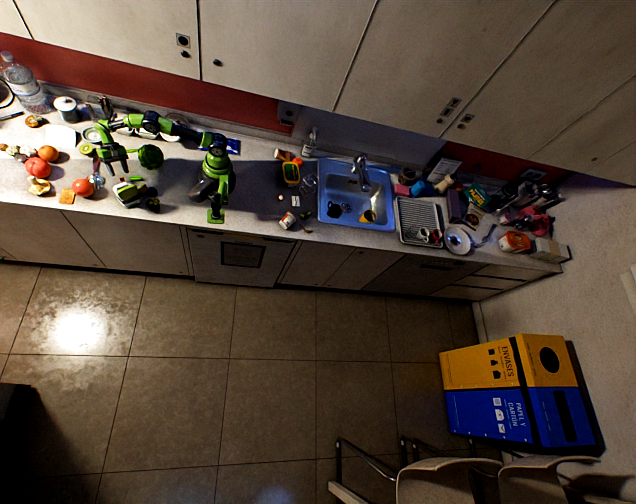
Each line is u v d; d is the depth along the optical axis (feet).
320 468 6.771
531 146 4.910
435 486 5.157
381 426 7.474
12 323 6.195
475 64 3.691
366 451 7.167
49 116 5.024
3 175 4.490
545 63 3.691
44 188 4.528
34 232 5.302
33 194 4.508
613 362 6.032
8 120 4.811
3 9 3.118
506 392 6.498
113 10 3.138
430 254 6.196
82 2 3.072
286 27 3.300
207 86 5.125
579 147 4.943
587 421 5.938
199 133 4.444
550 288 7.371
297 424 6.970
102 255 6.162
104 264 6.562
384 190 6.503
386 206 6.345
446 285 8.031
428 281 7.740
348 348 7.975
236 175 5.607
